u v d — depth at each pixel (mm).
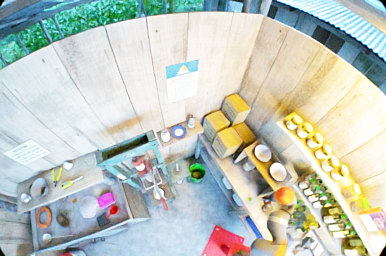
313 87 808
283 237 641
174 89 1083
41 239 875
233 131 1437
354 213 540
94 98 785
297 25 1696
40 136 717
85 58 589
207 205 2037
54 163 955
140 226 1786
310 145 806
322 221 811
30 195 793
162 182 1557
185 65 955
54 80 563
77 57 561
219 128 1452
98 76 700
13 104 479
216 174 2117
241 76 1398
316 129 888
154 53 778
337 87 655
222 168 1494
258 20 914
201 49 915
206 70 1098
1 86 384
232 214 1830
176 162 1895
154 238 1707
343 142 712
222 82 1323
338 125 720
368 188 570
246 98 1495
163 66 880
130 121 1108
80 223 1077
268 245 638
